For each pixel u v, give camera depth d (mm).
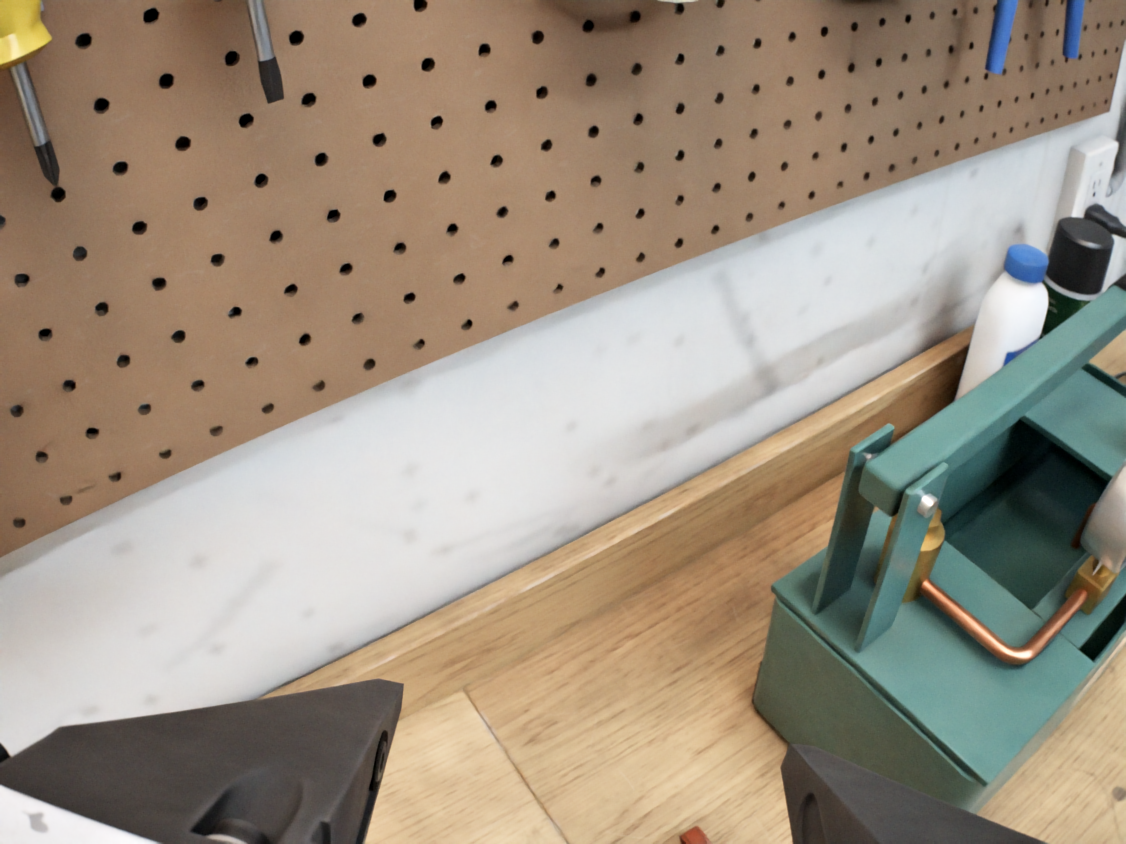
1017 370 399
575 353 480
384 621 519
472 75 333
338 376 382
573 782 511
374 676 508
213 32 266
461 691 566
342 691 114
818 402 652
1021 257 583
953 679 399
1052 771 476
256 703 100
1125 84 671
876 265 594
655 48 372
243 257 324
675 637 588
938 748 378
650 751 524
